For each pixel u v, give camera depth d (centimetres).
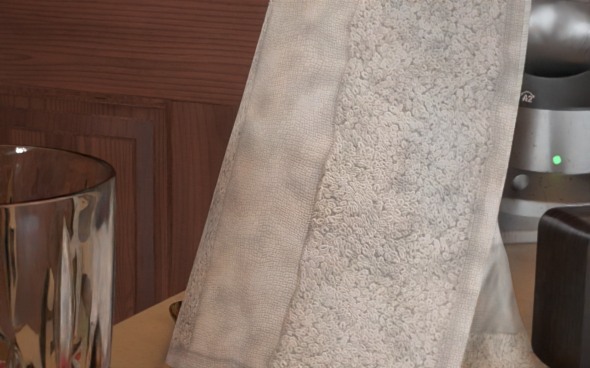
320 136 45.7
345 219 45.4
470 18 44.3
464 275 44.6
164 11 195.8
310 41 46.0
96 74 202.1
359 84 45.5
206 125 196.0
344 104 45.6
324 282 45.3
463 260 44.6
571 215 57.8
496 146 44.3
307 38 46.1
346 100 45.6
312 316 45.2
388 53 45.3
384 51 45.3
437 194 44.9
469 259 44.6
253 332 45.6
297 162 45.9
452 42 44.6
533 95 85.9
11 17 206.6
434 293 44.8
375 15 45.4
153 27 196.9
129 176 203.0
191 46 194.9
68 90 204.6
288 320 45.3
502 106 44.1
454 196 44.8
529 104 86.2
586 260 55.6
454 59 44.6
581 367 56.5
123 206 204.3
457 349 44.5
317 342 45.0
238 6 190.9
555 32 84.6
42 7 204.0
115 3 198.8
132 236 204.5
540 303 59.1
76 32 202.3
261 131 46.6
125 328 65.9
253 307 45.8
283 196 45.9
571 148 85.9
